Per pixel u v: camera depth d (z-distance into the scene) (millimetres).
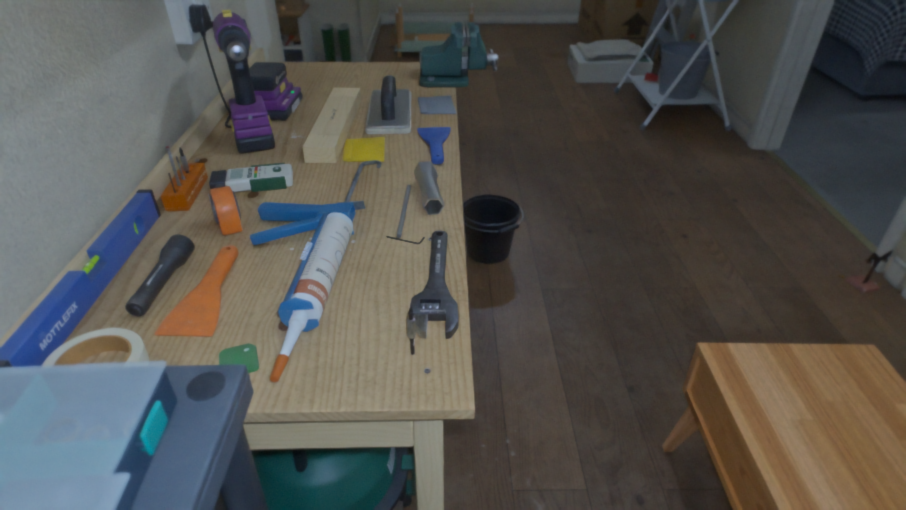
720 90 3200
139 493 445
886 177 2872
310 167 1166
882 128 3344
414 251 929
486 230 2150
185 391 525
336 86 1545
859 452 1141
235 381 534
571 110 3587
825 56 3941
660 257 2329
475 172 2921
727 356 1345
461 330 780
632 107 3625
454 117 1377
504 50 4596
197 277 873
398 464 1158
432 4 5140
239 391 533
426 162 1098
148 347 754
